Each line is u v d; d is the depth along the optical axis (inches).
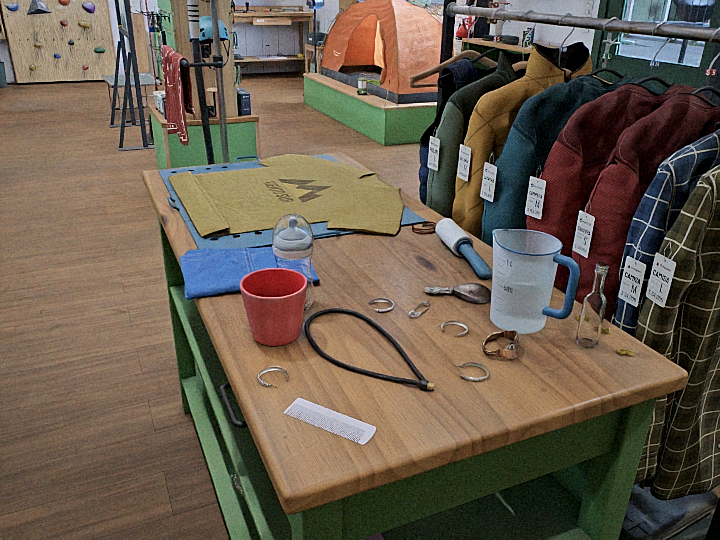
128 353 98.87
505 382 36.02
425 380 35.25
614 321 47.07
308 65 383.70
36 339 102.07
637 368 37.60
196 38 79.46
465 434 31.85
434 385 35.62
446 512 45.43
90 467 76.06
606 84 55.53
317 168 73.72
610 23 54.15
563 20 59.12
